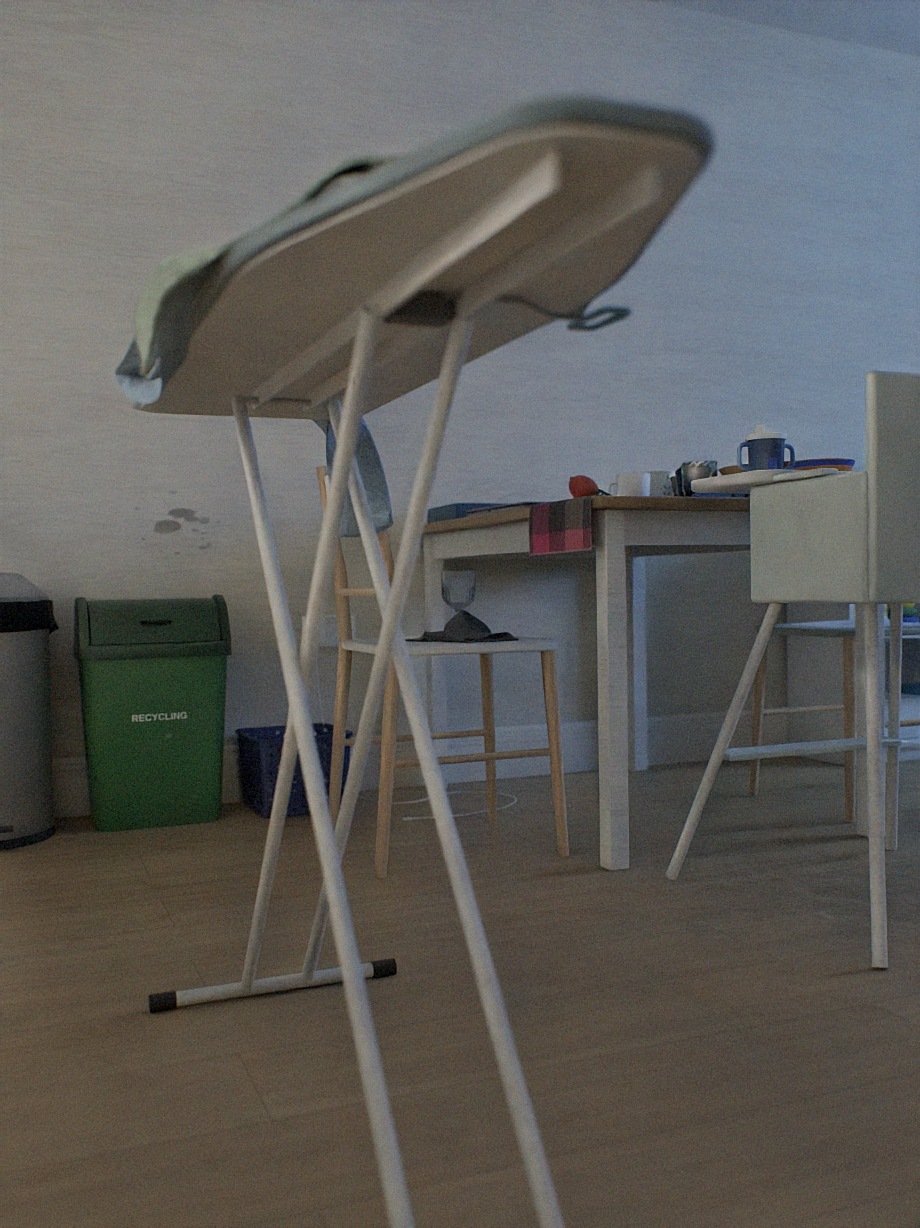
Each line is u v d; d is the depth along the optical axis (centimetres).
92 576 288.1
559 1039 141.3
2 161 278.2
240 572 302.3
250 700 304.0
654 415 349.4
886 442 178.2
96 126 286.3
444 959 172.2
